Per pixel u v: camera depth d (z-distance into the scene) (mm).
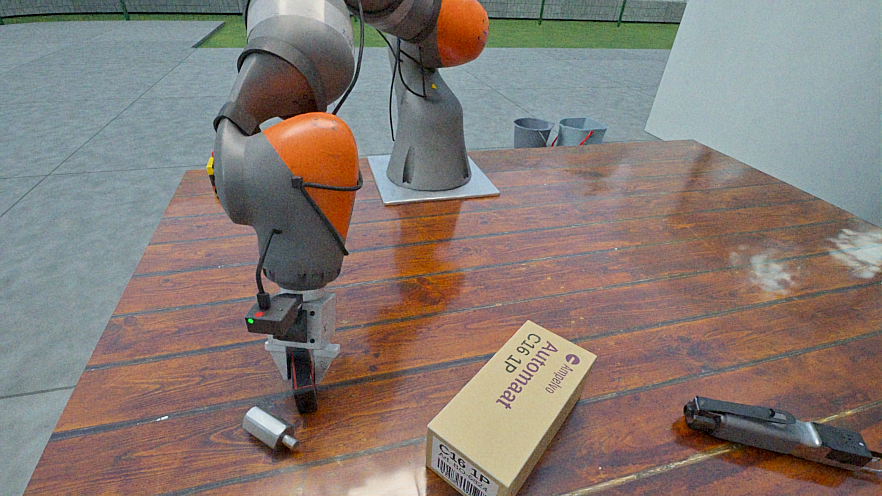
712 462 512
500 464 414
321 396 570
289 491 466
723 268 859
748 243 946
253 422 500
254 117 491
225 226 917
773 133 2849
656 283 808
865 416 575
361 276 790
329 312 541
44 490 455
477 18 861
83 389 563
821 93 2534
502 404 471
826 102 2515
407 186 1077
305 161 439
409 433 530
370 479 481
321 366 548
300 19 472
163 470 479
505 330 687
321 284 506
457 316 710
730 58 3077
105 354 614
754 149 2993
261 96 482
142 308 696
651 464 508
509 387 491
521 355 532
